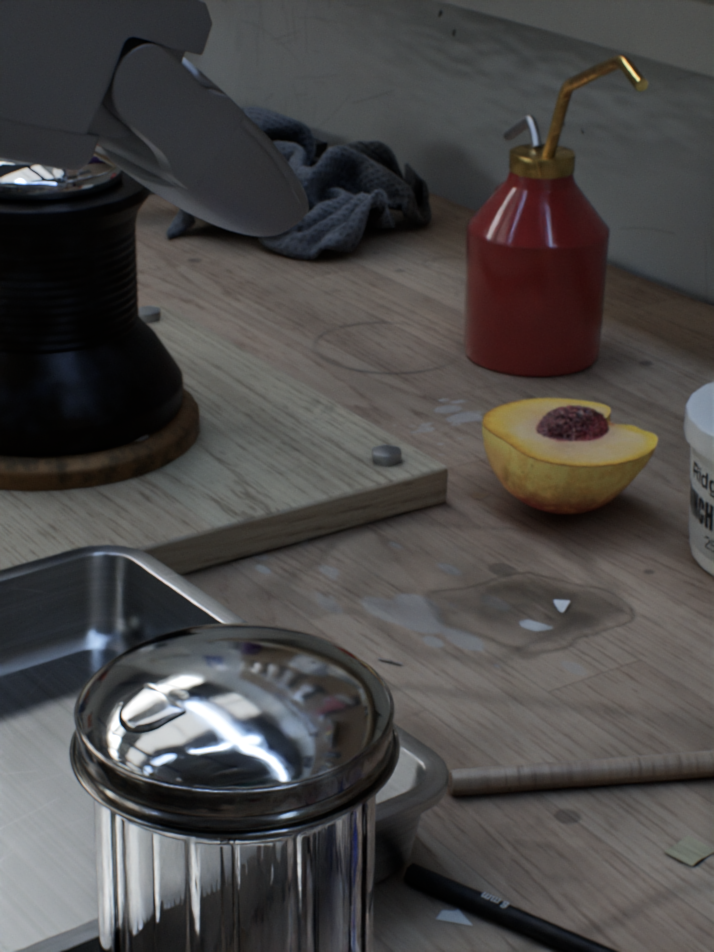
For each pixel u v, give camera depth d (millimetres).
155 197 1313
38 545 791
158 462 861
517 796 663
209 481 850
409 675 736
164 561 800
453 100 1313
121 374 853
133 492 839
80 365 845
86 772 450
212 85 285
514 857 631
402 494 859
